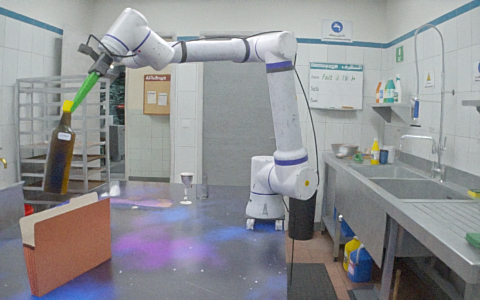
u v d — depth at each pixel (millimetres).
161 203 2195
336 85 3946
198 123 4046
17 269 1164
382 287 1913
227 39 3938
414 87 3149
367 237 2181
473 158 2162
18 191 1868
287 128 1635
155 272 1255
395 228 1856
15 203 1838
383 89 3626
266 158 1863
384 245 2090
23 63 2719
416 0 2997
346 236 3350
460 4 2237
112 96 10220
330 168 4080
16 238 1457
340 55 3922
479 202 1826
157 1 3899
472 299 1042
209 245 1543
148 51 1214
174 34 3931
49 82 3014
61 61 3356
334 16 3869
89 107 3806
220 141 4080
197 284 1183
